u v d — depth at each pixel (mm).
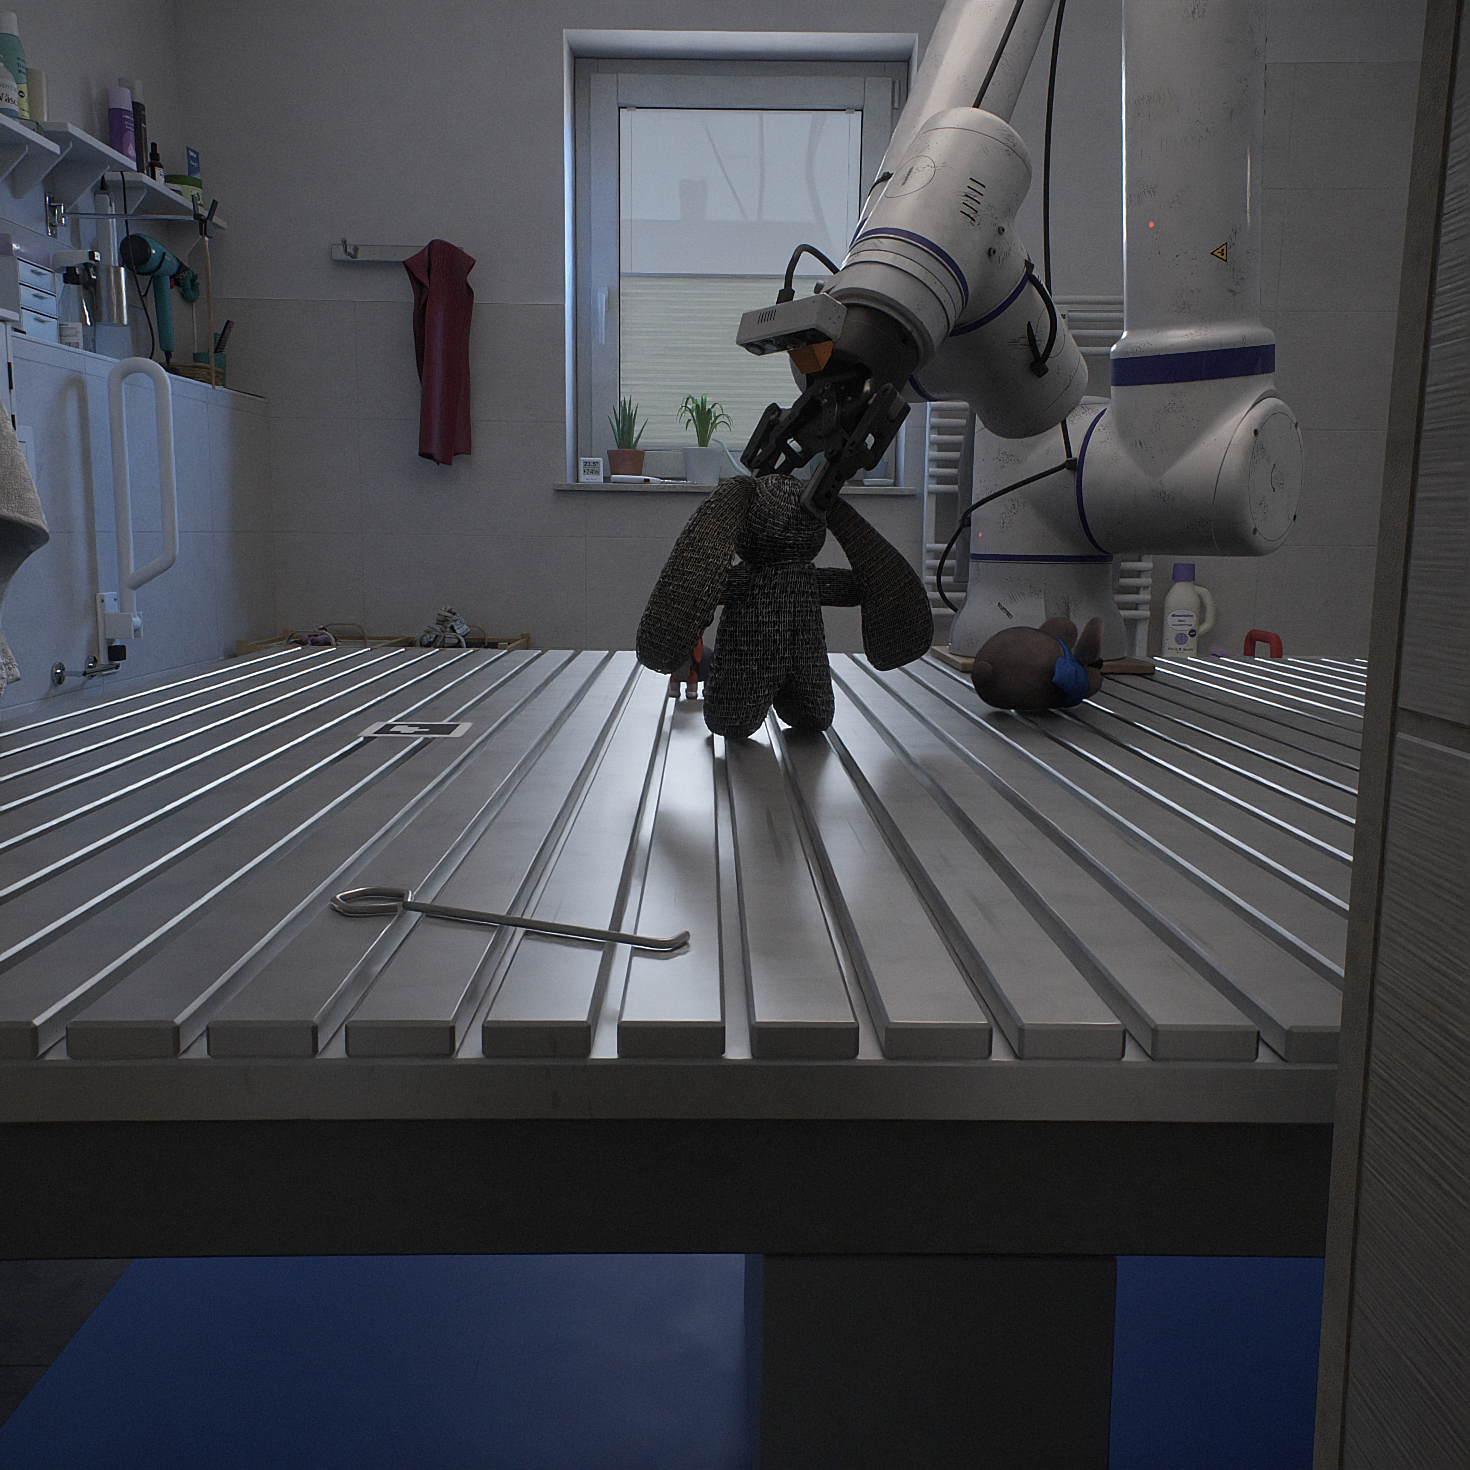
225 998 468
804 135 3844
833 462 996
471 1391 1102
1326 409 3702
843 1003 448
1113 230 3652
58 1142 440
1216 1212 453
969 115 1081
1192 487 1381
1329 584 3766
